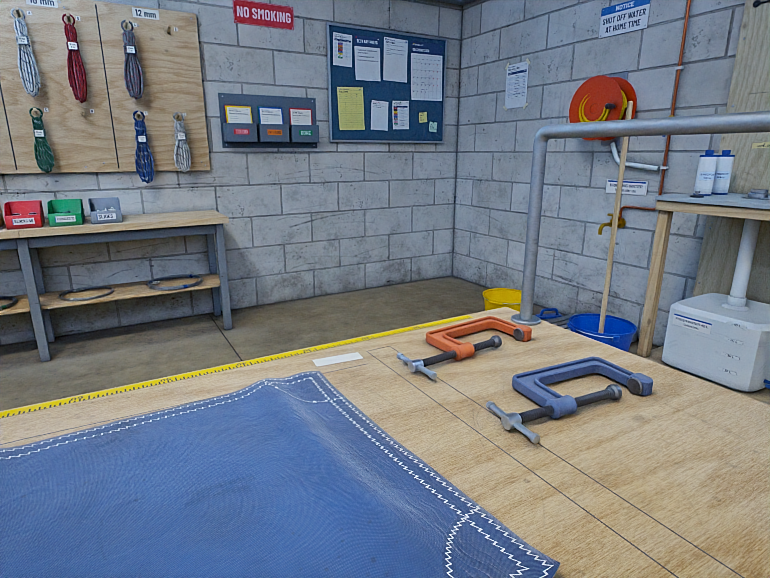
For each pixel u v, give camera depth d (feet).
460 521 1.274
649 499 1.365
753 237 6.716
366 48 11.499
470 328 2.569
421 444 1.624
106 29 8.918
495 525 1.260
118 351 9.008
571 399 1.783
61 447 1.593
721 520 1.287
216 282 9.992
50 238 8.221
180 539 1.221
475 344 2.331
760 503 1.349
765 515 1.305
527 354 2.346
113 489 1.404
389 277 13.403
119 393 1.971
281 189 11.323
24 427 1.728
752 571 1.131
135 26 9.125
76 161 9.156
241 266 11.269
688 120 1.878
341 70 11.330
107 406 1.870
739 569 1.136
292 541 1.215
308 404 1.865
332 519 1.282
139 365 8.414
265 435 1.666
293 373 2.148
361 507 1.286
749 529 1.256
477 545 1.193
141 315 10.430
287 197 11.434
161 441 1.628
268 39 10.417
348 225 12.403
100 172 9.453
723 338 6.668
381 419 1.777
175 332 9.957
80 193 9.368
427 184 13.315
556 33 10.231
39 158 8.659
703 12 7.802
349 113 11.662
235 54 10.164
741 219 7.530
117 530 1.252
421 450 1.591
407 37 11.967
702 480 1.444
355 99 11.657
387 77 11.936
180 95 9.765
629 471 1.485
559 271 11.004
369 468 1.484
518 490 1.403
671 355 7.342
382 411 1.832
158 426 1.715
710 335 6.810
